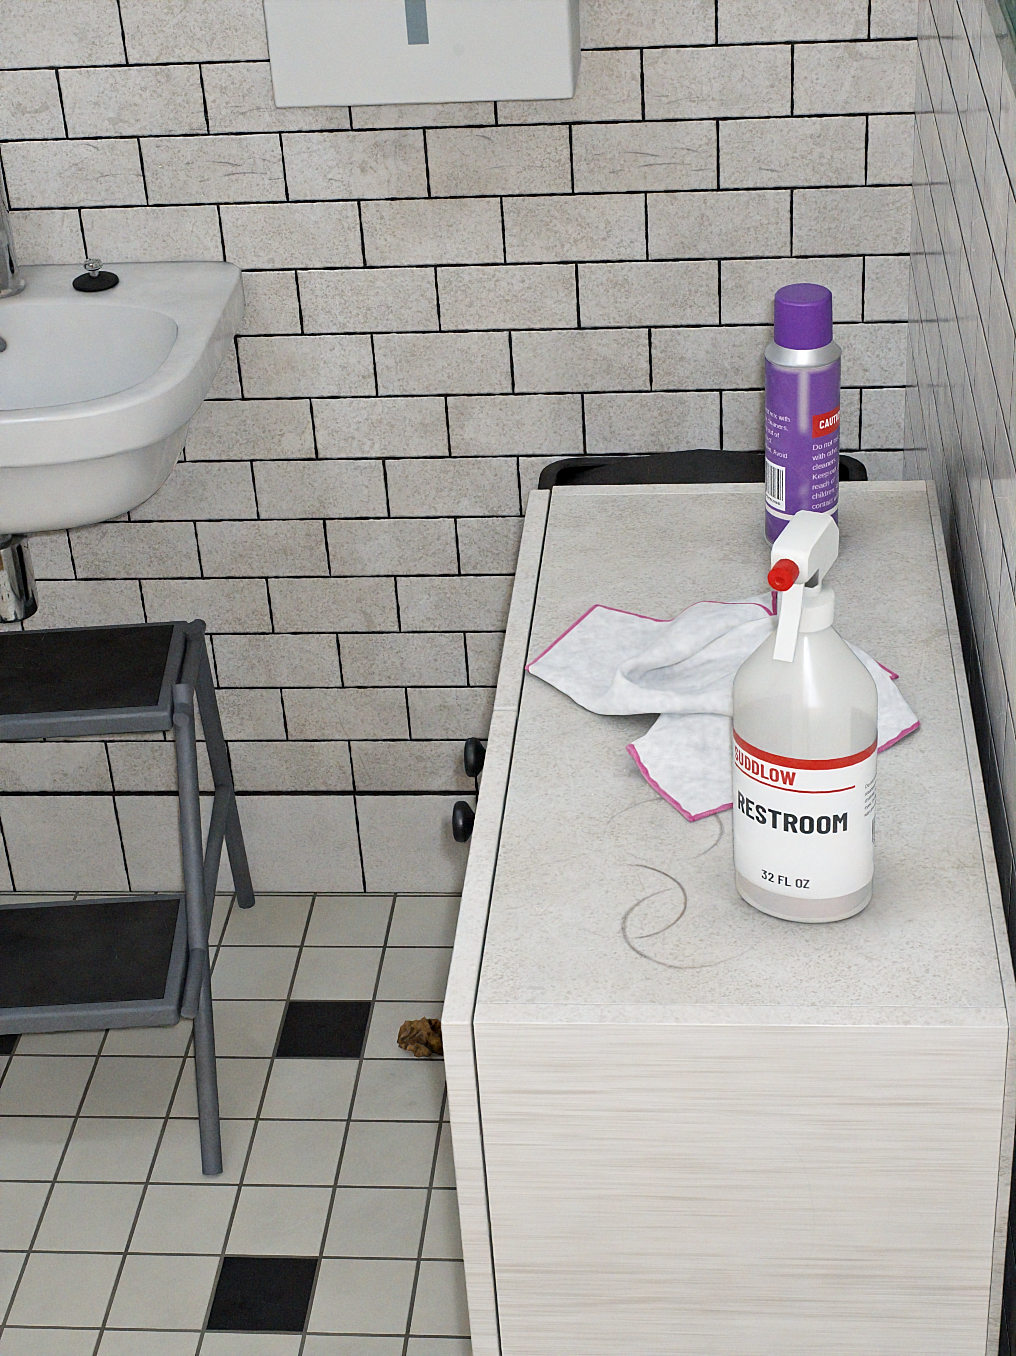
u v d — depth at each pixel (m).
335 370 2.521
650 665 1.649
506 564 2.631
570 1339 1.501
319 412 2.550
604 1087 1.385
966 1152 1.389
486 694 2.725
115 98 2.380
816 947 1.408
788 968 1.393
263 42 2.337
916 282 2.307
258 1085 2.594
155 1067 2.631
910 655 1.691
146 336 2.376
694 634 1.662
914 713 1.625
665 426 2.524
